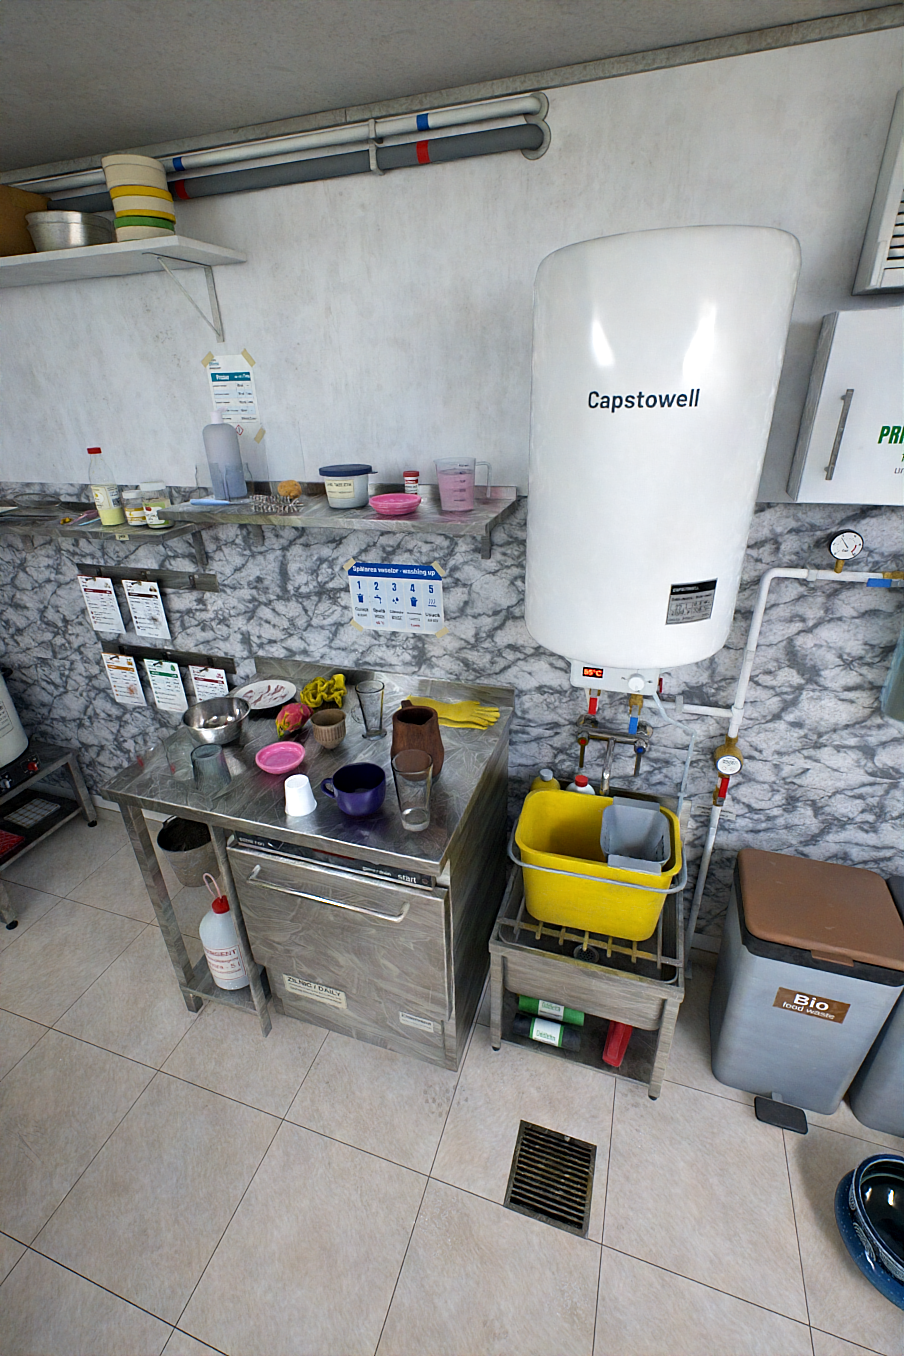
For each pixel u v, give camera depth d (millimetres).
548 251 1304
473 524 1301
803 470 1214
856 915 1429
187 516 1534
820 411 1162
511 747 1891
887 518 1312
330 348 1543
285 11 956
